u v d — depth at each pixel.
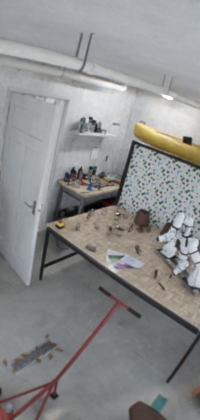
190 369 2.404
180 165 3.171
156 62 1.458
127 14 0.736
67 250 3.921
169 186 3.309
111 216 3.477
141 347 2.575
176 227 2.507
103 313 2.923
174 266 2.635
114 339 2.605
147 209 3.563
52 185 3.982
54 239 4.105
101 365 2.276
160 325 2.929
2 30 1.410
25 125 2.642
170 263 2.670
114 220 3.389
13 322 2.484
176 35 0.819
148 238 3.158
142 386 2.142
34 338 2.379
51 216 4.284
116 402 1.949
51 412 1.749
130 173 3.640
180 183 3.210
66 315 2.763
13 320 2.507
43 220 4.228
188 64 1.241
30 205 2.736
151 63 1.541
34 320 2.584
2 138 2.965
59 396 1.895
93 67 1.223
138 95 4.612
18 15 0.996
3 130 2.928
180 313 2.056
